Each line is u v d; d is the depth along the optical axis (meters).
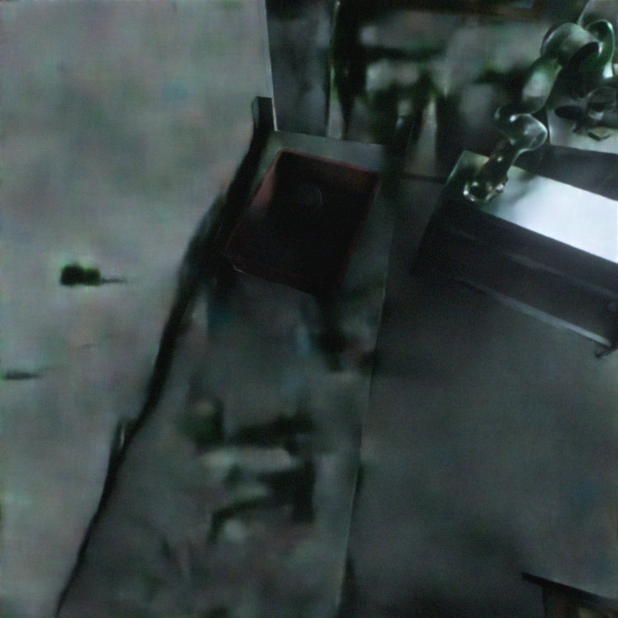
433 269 2.412
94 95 0.346
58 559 0.424
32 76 0.283
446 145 2.643
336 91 1.839
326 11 1.337
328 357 0.565
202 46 0.517
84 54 0.326
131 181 0.422
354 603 1.737
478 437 2.060
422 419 2.110
